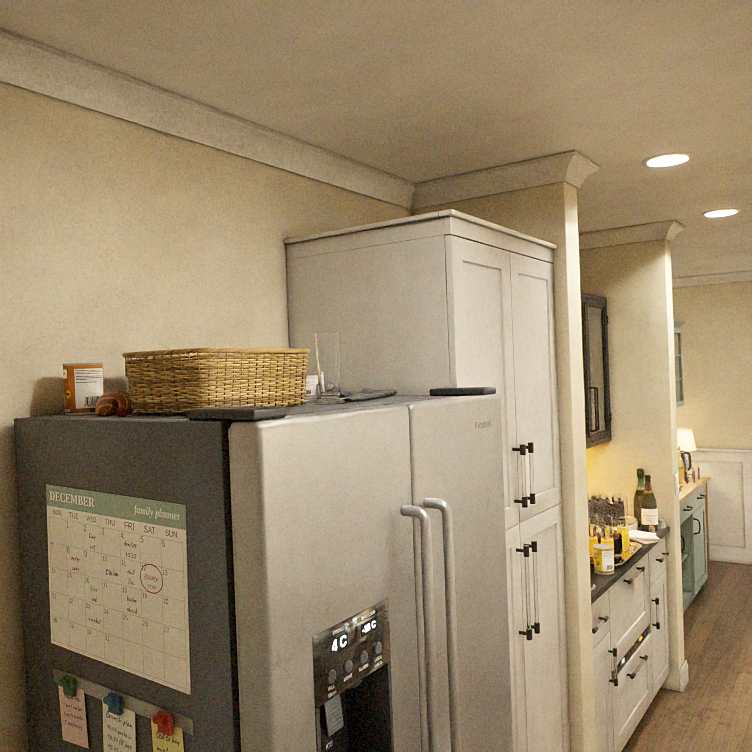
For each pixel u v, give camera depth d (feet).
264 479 3.672
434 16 4.947
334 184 8.264
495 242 7.215
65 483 4.654
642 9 4.952
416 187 9.412
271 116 6.753
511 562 7.357
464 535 5.461
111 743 4.424
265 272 7.307
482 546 5.710
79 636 4.603
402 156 8.183
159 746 4.154
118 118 5.896
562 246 8.509
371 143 7.672
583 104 6.743
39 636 4.890
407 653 4.749
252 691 3.724
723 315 20.813
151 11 4.731
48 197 5.369
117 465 4.330
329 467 4.114
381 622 4.497
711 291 20.979
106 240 5.774
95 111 5.720
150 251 6.130
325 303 7.278
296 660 3.834
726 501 20.895
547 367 8.364
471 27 5.127
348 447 4.270
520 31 5.217
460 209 9.271
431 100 6.502
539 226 8.665
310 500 3.966
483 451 5.769
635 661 11.063
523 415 7.683
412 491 4.900
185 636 4.007
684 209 11.657
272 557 3.702
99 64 5.494
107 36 5.051
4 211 5.089
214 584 3.867
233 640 3.836
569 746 8.579
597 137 7.751
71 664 4.677
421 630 4.913
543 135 7.617
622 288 13.233
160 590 4.120
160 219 6.227
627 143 8.004
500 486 6.019
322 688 3.999
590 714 8.763
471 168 8.785
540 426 8.136
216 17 4.845
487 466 5.823
